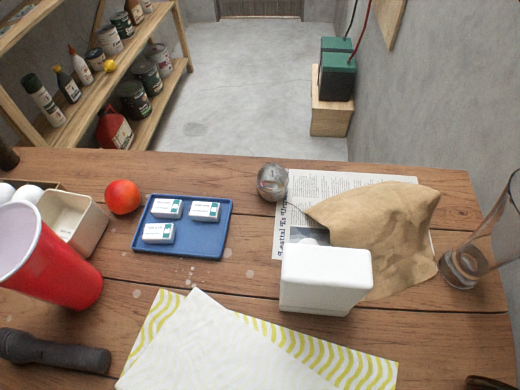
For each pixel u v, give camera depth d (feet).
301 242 1.347
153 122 5.540
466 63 1.646
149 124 5.513
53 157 1.759
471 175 1.592
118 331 1.154
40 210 1.344
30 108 3.611
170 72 6.409
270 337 1.118
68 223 1.461
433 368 1.014
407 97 2.647
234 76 7.053
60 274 0.973
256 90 6.683
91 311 1.204
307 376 1.028
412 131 2.509
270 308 1.187
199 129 6.022
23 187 1.378
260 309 1.186
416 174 1.539
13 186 1.602
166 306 1.204
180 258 1.331
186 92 6.783
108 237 1.411
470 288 1.175
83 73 3.887
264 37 8.125
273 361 1.064
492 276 1.196
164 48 6.013
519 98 1.183
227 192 1.531
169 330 1.145
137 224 1.446
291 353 1.080
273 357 1.072
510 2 1.127
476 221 1.357
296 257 0.861
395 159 2.912
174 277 1.281
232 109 6.336
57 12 3.779
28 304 1.223
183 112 6.365
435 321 1.113
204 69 7.309
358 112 4.745
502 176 1.316
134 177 1.623
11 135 3.352
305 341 1.103
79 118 3.618
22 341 1.014
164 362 1.076
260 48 7.770
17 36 2.316
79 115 3.654
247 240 1.367
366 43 4.336
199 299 1.213
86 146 4.907
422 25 2.291
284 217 1.427
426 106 2.235
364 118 4.316
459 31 1.706
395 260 1.175
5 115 2.403
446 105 1.911
